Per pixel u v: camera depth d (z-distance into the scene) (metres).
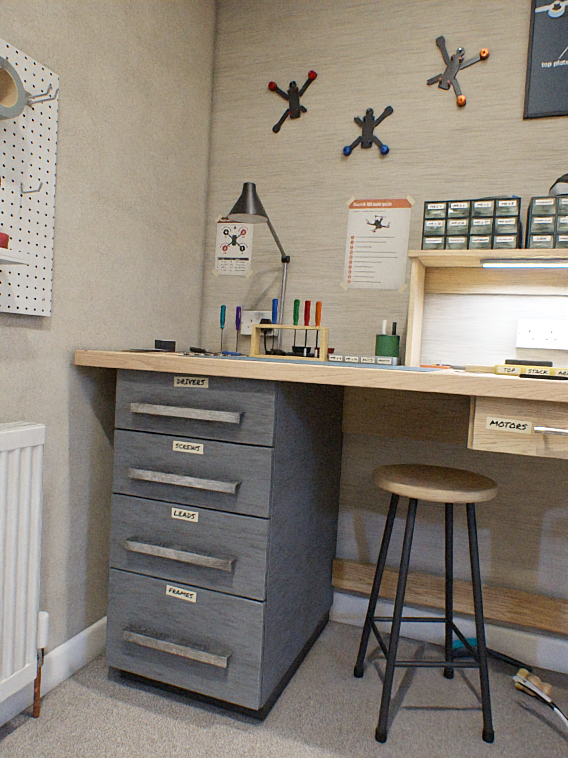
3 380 1.302
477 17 1.769
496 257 1.593
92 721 1.382
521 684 1.461
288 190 2.004
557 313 1.711
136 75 1.677
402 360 1.878
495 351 1.775
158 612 1.447
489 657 1.782
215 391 1.374
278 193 2.017
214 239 2.112
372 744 1.355
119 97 1.612
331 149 1.945
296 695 1.531
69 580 1.555
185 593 1.417
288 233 2.008
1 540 1.204
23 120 1.277
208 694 1.402
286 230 2.010
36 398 1.399
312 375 1.254
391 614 1.898
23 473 1.253
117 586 1.490
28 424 1.285
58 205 1.423
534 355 1.736
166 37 1.805
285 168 2.006
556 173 1.702
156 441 1.437
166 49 1.810
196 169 2.031
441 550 1.848
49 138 1.352
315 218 1.971
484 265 1.636
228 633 1.378
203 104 2.046
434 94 1.821
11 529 1.229
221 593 1.384
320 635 1.861
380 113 1.883
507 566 1.778
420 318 1.801
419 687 1.599
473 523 1.412
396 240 1.874
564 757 1.347
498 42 1.750
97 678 1.558
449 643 1.638
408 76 1.848
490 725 1.387
